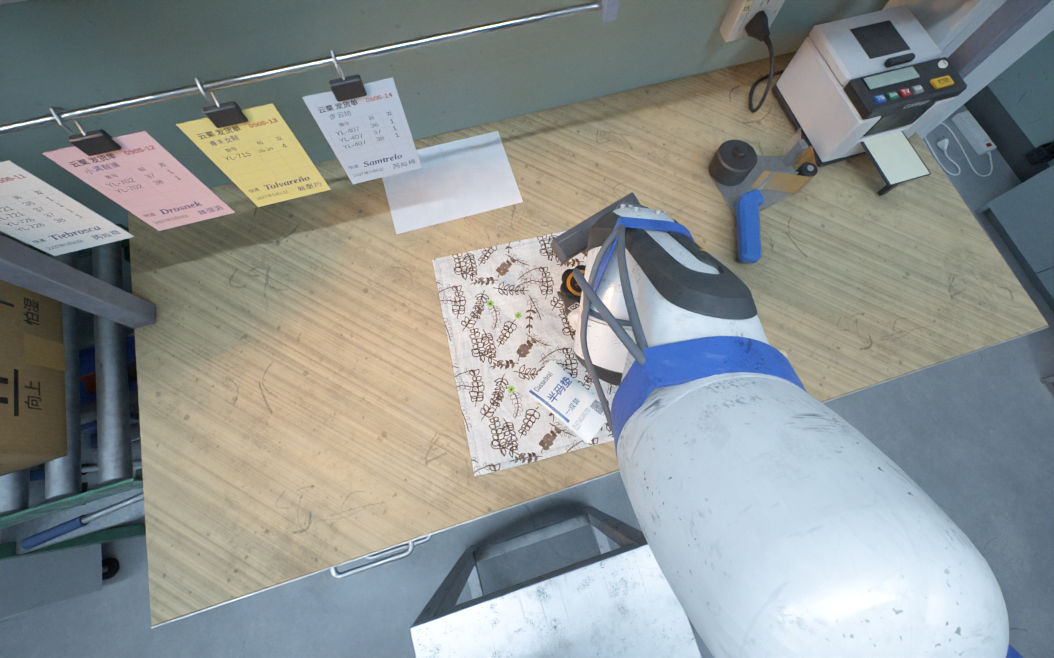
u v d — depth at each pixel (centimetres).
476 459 66.1
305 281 73.9
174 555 61.3
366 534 62.7
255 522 62.8
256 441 66.1
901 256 78.2
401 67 69.2
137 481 66.2
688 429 18.9
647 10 73.0
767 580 13.1
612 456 66.8
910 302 75.6
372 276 74.5
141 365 69.1
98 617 127.5
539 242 77.1
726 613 13.9
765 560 13.4
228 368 69.3
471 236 77.2
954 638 11.6
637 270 32.6
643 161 82.8
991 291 76.6
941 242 79.2
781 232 79.0
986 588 12.3
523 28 69.3
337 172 80.4
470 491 64.8
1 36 50.6
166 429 66.3
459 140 83.1
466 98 78.4
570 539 136.7
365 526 63.0
